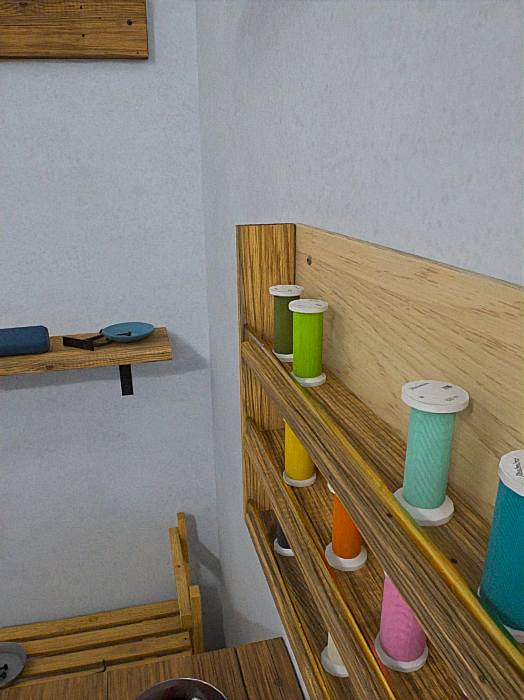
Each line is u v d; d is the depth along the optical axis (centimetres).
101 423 112.5
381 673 23.2
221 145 79.3
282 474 42.4
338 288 36.5
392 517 22.6
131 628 118.9
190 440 118.8
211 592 133.8
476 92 21.8
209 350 113.2
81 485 115.9
